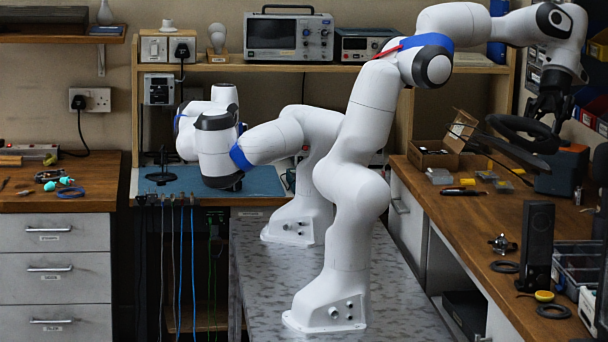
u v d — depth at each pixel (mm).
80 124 3988
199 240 3820
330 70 3783
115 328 3813
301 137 3046
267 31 3738
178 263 4181
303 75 4028
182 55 3681
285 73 4036
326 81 4064
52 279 3475
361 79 2533
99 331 3544
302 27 3742
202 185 3607
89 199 3426
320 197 3176
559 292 2352
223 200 3488
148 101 3682
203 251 4181
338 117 3090
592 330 2119
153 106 4005
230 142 2957
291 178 3587
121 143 4027
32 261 3452
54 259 3459
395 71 2530
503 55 3905
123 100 3985
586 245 2641
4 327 3499
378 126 2528
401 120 4004
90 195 3467
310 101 4077
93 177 3664
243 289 2847
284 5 3785
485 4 4063
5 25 3676
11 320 3495
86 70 3938
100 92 3925
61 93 3948
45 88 3936
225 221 3517
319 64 3798
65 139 3996
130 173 4062
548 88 2746
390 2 4015
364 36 3773
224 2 3937
